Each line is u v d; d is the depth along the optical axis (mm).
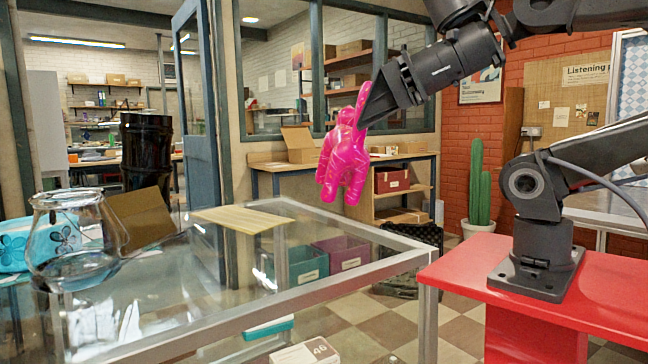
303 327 2083
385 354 1827
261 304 459
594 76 2594
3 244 538
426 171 3659
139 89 8179
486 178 3056
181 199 4777
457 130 3570
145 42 7470
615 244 2611
